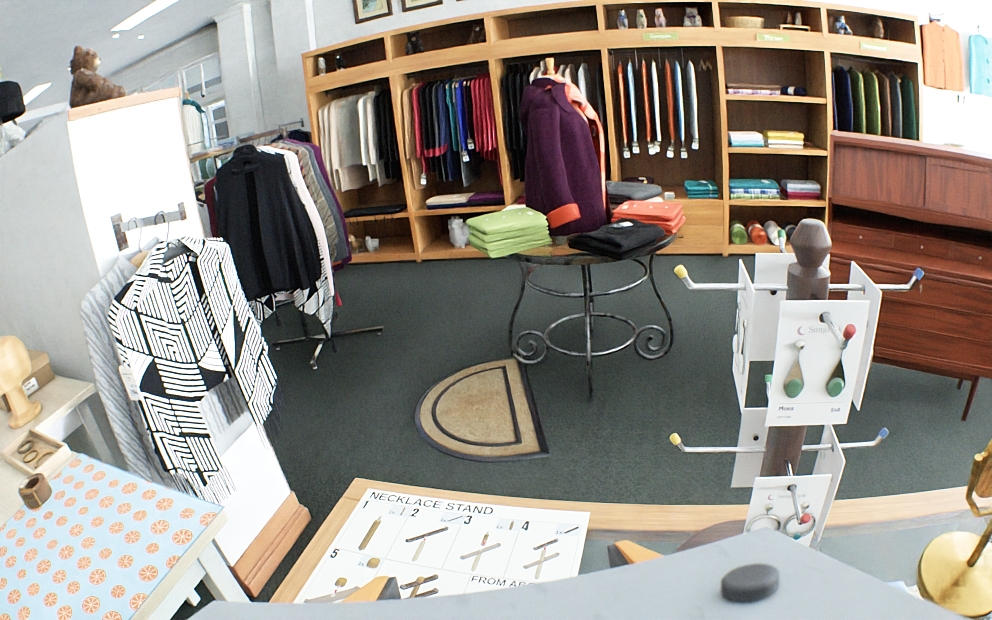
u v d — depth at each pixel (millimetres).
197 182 3491
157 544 630
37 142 957
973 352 1705
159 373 1045
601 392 2588
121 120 1077
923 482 1606
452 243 4797
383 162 4704
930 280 1758
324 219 2874
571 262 2195
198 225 1419
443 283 4261
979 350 1682
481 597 57
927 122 3869
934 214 1734
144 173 1187
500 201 4470
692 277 3834
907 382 2226
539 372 2832
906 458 1755
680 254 4303
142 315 998
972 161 1579
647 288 3729
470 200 4531
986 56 3254
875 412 2076
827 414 322
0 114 1075
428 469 2176
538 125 2260
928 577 392
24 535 594
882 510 510
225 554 1449
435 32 4503
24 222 1097
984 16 3167
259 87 5336
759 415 436
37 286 1191
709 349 2840
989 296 1590
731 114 4225
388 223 5424
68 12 2757
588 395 2487
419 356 3141
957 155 1619
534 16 4237
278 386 1501
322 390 2868
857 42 3187
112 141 1059
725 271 3880
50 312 1216
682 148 3947
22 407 966
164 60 5652
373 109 4457
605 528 584
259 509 1651
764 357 414
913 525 489
